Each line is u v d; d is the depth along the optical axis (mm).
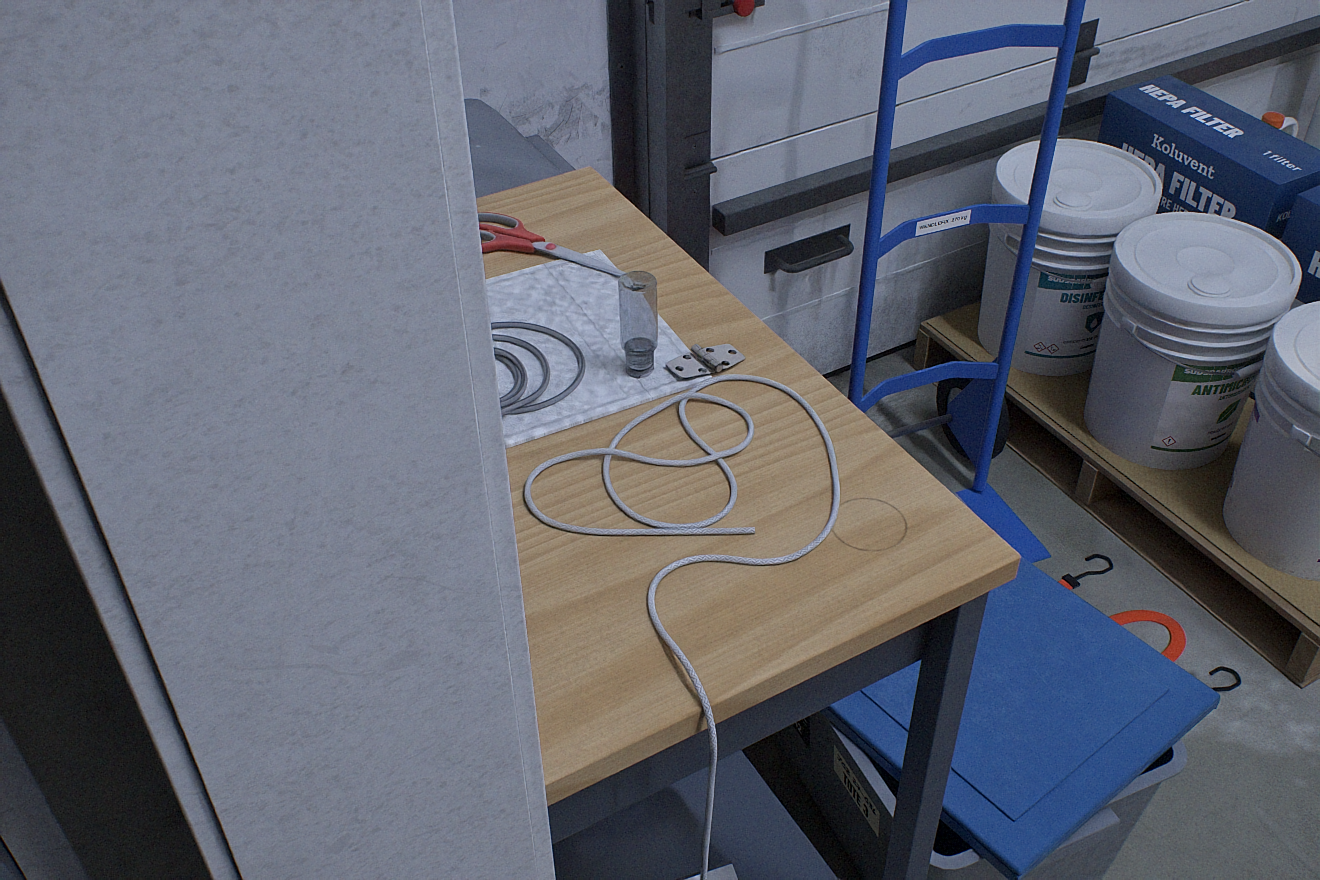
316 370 459
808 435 1153
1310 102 3131
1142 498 2340
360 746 586
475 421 511
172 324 421
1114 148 2542
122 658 493
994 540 1052
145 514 457
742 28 2164
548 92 2112
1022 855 1564
